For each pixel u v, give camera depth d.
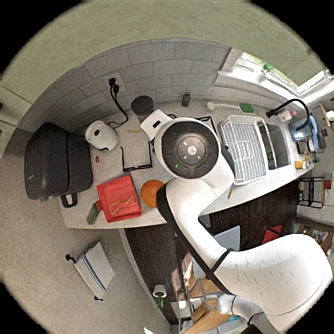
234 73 0.289
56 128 0.255
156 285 1.375
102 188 0.497
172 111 0.516
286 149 0.549
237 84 0.356
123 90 0.358
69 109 0.327
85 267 0.464
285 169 0.513
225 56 0.208
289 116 0.405
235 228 0.535
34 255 0.174
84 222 0.504
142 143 0.512
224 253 0.107
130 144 0.512
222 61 0.238
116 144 0.512
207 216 1.399
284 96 0.292
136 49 0.177
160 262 1.397
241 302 0.141
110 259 0.883
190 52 0.209
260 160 0.490
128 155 0.511
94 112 0.439
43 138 0.205
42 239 0.279
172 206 0.190
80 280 0.394
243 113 0.516
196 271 0.529
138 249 1.400
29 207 0.256
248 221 1.410
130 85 0.345
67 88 0.213
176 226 0.174
